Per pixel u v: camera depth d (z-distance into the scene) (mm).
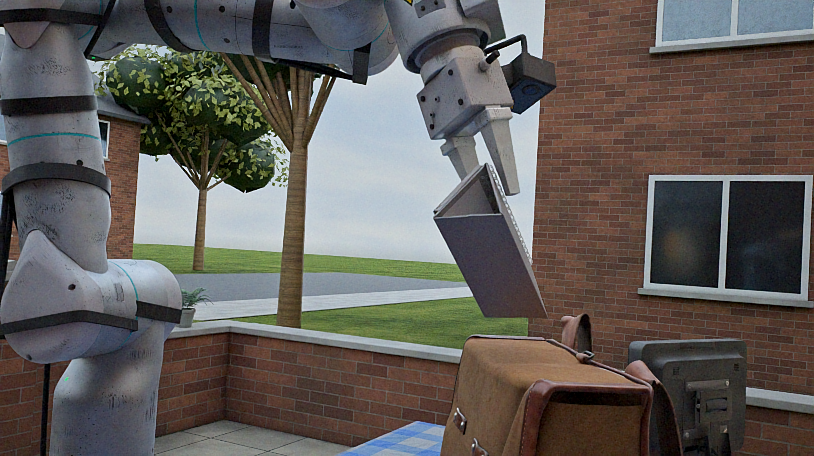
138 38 934
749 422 3394
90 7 914
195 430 4600
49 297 814
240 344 4871
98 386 887
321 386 4543
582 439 566
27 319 817
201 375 4709
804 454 3284
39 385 3706
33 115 848
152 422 935
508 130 712
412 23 727
